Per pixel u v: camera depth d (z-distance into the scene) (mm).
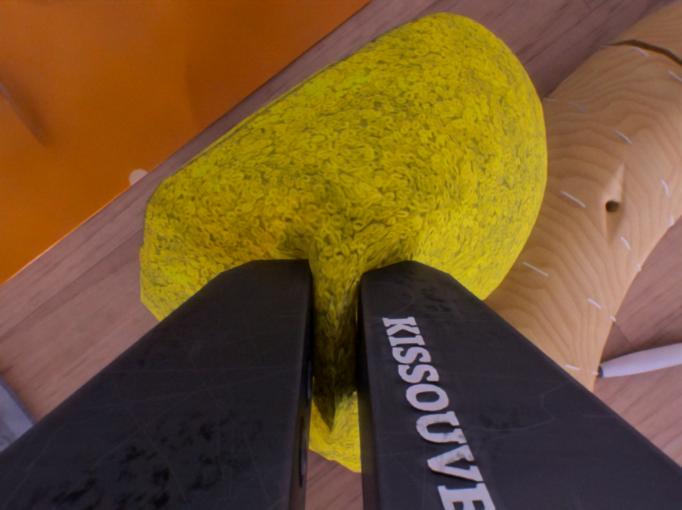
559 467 53
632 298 230
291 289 84
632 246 169
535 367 67
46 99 208
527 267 167
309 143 99
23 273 212
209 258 108
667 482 51
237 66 212
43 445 55
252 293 83
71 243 213
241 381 64
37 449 54
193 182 104
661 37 174
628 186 165
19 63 207
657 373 232
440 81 110
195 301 81
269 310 79
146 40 209
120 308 215
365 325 75
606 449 55
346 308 83
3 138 208
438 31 119
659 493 50
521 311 166
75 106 209
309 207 88
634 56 174
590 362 172
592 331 170
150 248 117
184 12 210
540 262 166
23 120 178
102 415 59
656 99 166
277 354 69
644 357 224
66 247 213
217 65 212
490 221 112
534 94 143
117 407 60
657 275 230
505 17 220
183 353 69
